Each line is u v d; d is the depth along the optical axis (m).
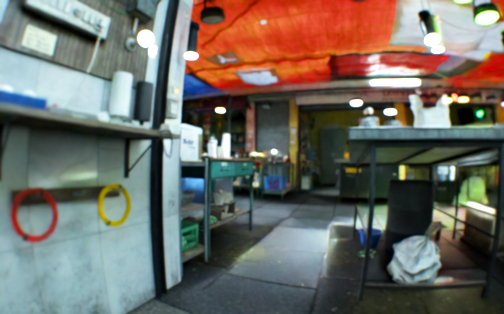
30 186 0.576
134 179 1.035
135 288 0.971
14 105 0.374
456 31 2.167
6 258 0.461
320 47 3.483
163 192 1.224
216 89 6.289
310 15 2.723
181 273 1.365
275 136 6.299
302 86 5.574
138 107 0.954
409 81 4.575
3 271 0.441
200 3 2.373
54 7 0.563
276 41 3.460
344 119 7.694
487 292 0.751
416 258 1.101
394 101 4.973
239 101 6.561
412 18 2.342
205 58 4.054
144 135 0.851
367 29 2.863
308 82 5.428
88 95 0.797
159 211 1.165
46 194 0.581
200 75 5.011
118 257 0.906
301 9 2.601
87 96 0.793
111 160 0.914
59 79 0.671
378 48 3.331
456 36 2.267
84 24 0.692
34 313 0.500
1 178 0.482
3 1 0.422
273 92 5.872
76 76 0.738
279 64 4.254
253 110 6.414
